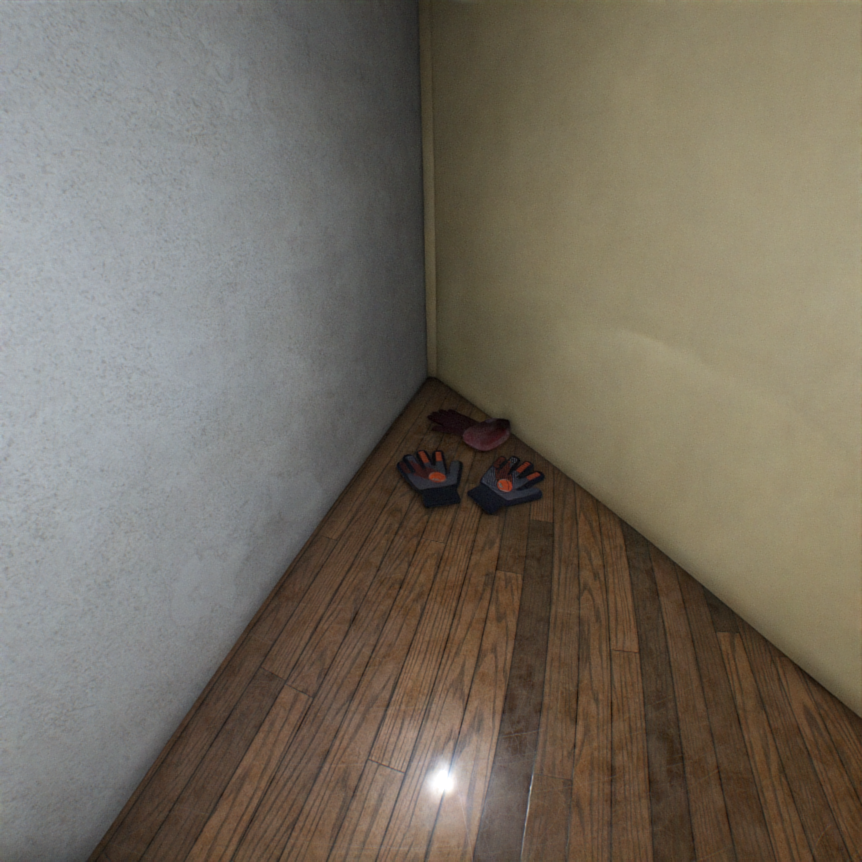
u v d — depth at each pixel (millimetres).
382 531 705
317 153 486
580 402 742
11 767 141
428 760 333
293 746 339
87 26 135
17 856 123
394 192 814
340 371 730
